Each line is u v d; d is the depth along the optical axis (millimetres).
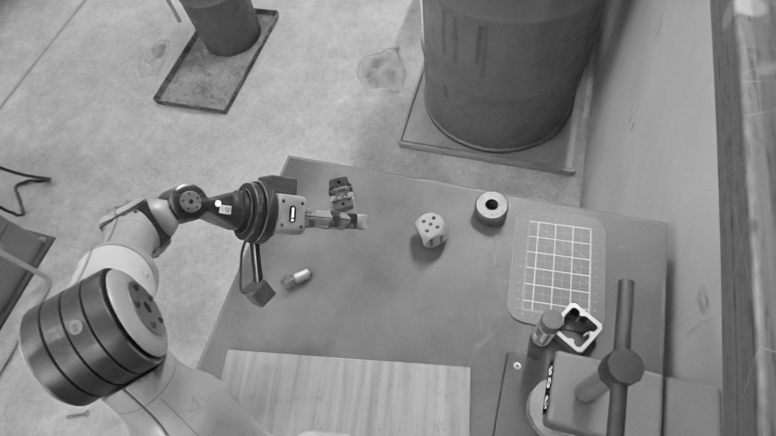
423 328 696
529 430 612
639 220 737
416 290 724
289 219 542
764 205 135
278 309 733
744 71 158
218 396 326
